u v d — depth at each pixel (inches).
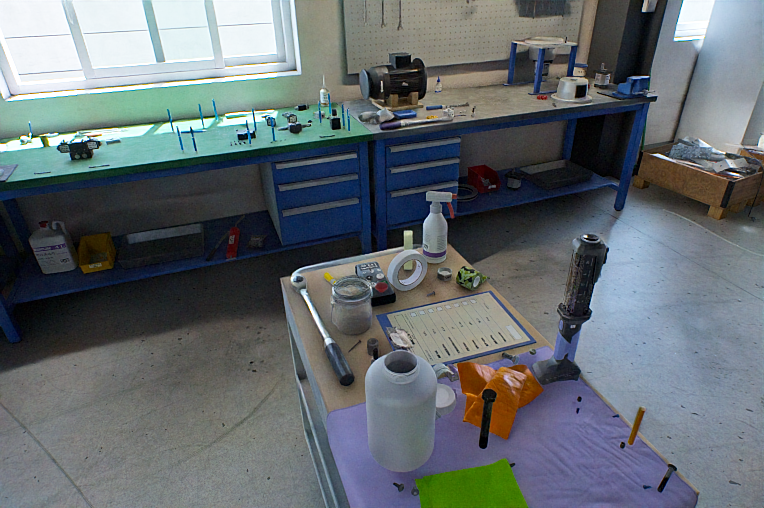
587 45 147.91
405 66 117.96
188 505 68.43
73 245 109.48
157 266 109.42
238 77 119.66
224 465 73.79
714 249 125.34
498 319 49.36
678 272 116.55
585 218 141.41
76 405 84.38
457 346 46.03
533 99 126.31
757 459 73.13
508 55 138.88
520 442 36.91
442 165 115.13
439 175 116.15
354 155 104.48
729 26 152.95
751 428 77.92
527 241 130.51
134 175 91.90
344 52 123.13
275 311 106.17
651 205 148.02
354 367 44.07
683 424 78.81
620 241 129.67
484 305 51.39
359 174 109.02
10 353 96.05
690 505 33.10
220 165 96.79
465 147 149.31
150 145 99.36
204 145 98.78
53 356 95.10
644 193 155.57
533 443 36.82
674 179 147.29
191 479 71.88
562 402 40.16
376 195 113.43
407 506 32.74
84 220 119.60
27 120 105.81
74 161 91.96
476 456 35.94
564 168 155.78
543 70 133.20
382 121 109.34
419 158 112.01
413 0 122.28
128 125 112.08
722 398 83.28
